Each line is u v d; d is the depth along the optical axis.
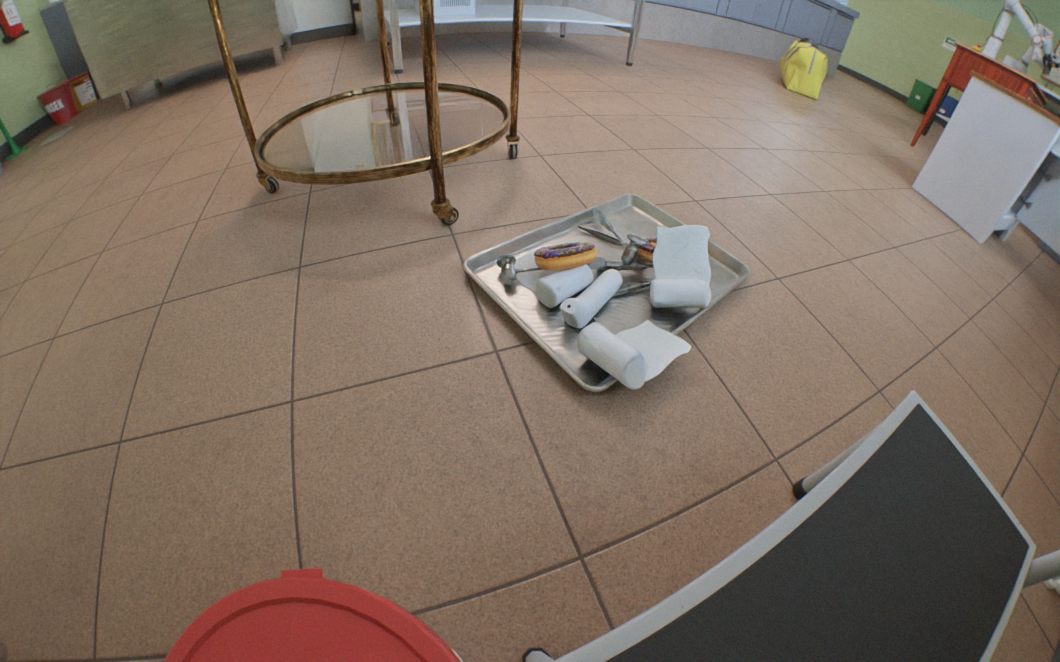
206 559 0.332
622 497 0.439
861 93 3.298
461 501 0.424
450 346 0.571
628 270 0.714
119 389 0.452
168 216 0.775
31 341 0.478
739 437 0.499
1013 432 0.504
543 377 0.547
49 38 1.486
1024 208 1.021
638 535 0.409
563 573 0.378
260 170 0.793
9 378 0.415
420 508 0.413
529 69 1.721
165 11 1.295
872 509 0.218
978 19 2.637
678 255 0.650
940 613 0.162
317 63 1.859
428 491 0.428
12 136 1.321
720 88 1.895
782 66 2.440
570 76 1.674
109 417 0.419
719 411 0.526
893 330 0.673
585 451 0.477
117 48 1.268
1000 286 0.884
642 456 0.476
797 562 0.197
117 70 1.342
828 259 0.819
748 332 0.634
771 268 0.766
